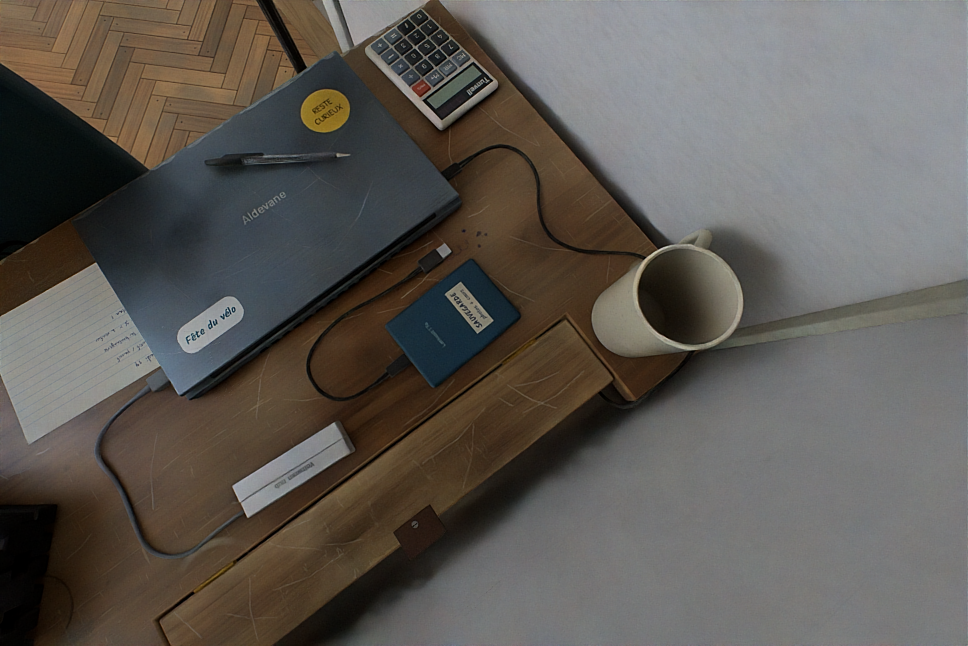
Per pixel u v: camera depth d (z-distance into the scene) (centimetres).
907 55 15.5
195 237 32.2
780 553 13.0
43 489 30.5
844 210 20.9
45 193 34.6
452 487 30.1
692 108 24.8
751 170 24.0
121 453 31.0
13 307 33.4
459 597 25.4
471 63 36.2
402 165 33.2
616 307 26.3
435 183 32.9
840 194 20.6
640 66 26.2
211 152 33.7
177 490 30.4
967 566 9.4
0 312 33.4
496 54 39.6
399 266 33.7
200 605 28.8
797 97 19.6
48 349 32.6
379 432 31.0
